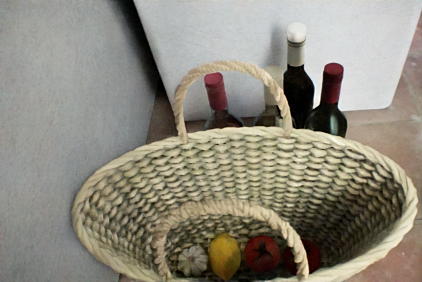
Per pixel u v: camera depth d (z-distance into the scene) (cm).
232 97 75.9
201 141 50.5
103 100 64.7
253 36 62.9
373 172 45.2
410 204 38.8
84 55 58.3
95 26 62.7
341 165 48.4
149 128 89.6
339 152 47.3
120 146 71.4
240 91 74.3
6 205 38.3
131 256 52.6
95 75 62.0
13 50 40.6
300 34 53.9
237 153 53.1
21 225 40.5
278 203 60.7
